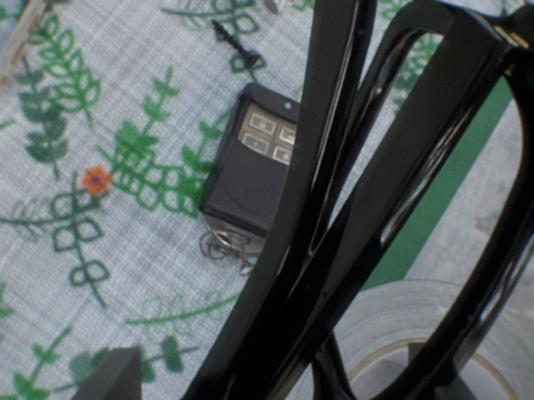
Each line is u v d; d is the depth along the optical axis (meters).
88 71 0.415
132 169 0.412
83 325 0.393
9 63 0.396
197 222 0.416
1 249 0.390
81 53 0.416
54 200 0.400
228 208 0.406
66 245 0.398
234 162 0.411
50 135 0.405
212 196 0.406
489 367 0.385
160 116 0.420
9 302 0.387
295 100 0.426
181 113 0.423
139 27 0.425
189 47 0.430
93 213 0.404
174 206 0.414
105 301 0.398
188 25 0.432
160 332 0.402
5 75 0.395
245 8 0.442
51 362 0.387
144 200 0.411
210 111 0.427
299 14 0.449
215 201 0.405
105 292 0.399
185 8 0.433
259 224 0.409
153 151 0.416
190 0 0.435
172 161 0.418
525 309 0.453
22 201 0.396
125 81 0.419
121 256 0.403
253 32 0.440
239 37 0.438
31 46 0.410
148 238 0.408
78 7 0.419
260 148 0.418
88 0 0.421
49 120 0.406
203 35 0.433
